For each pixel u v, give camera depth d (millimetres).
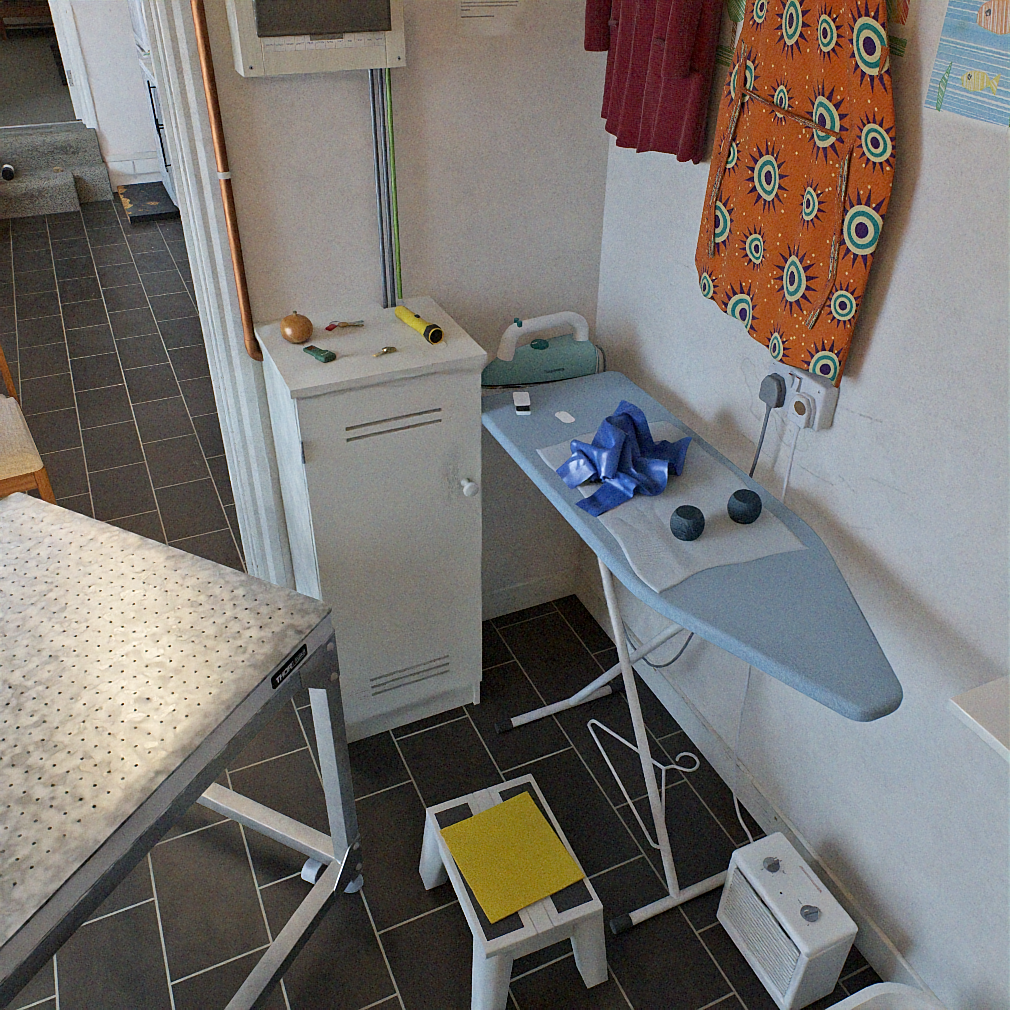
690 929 1915
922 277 1366
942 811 1585
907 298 1401
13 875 1127
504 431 1851
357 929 1905
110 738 1305
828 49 1324
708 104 1720
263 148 1760
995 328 1274
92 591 1566
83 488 3227
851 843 1840
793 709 1916
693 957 1866
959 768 1526
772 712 1989
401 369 1764
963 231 1285
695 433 1856
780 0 1383
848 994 1808
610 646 2607
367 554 1977
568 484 1687
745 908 1807
